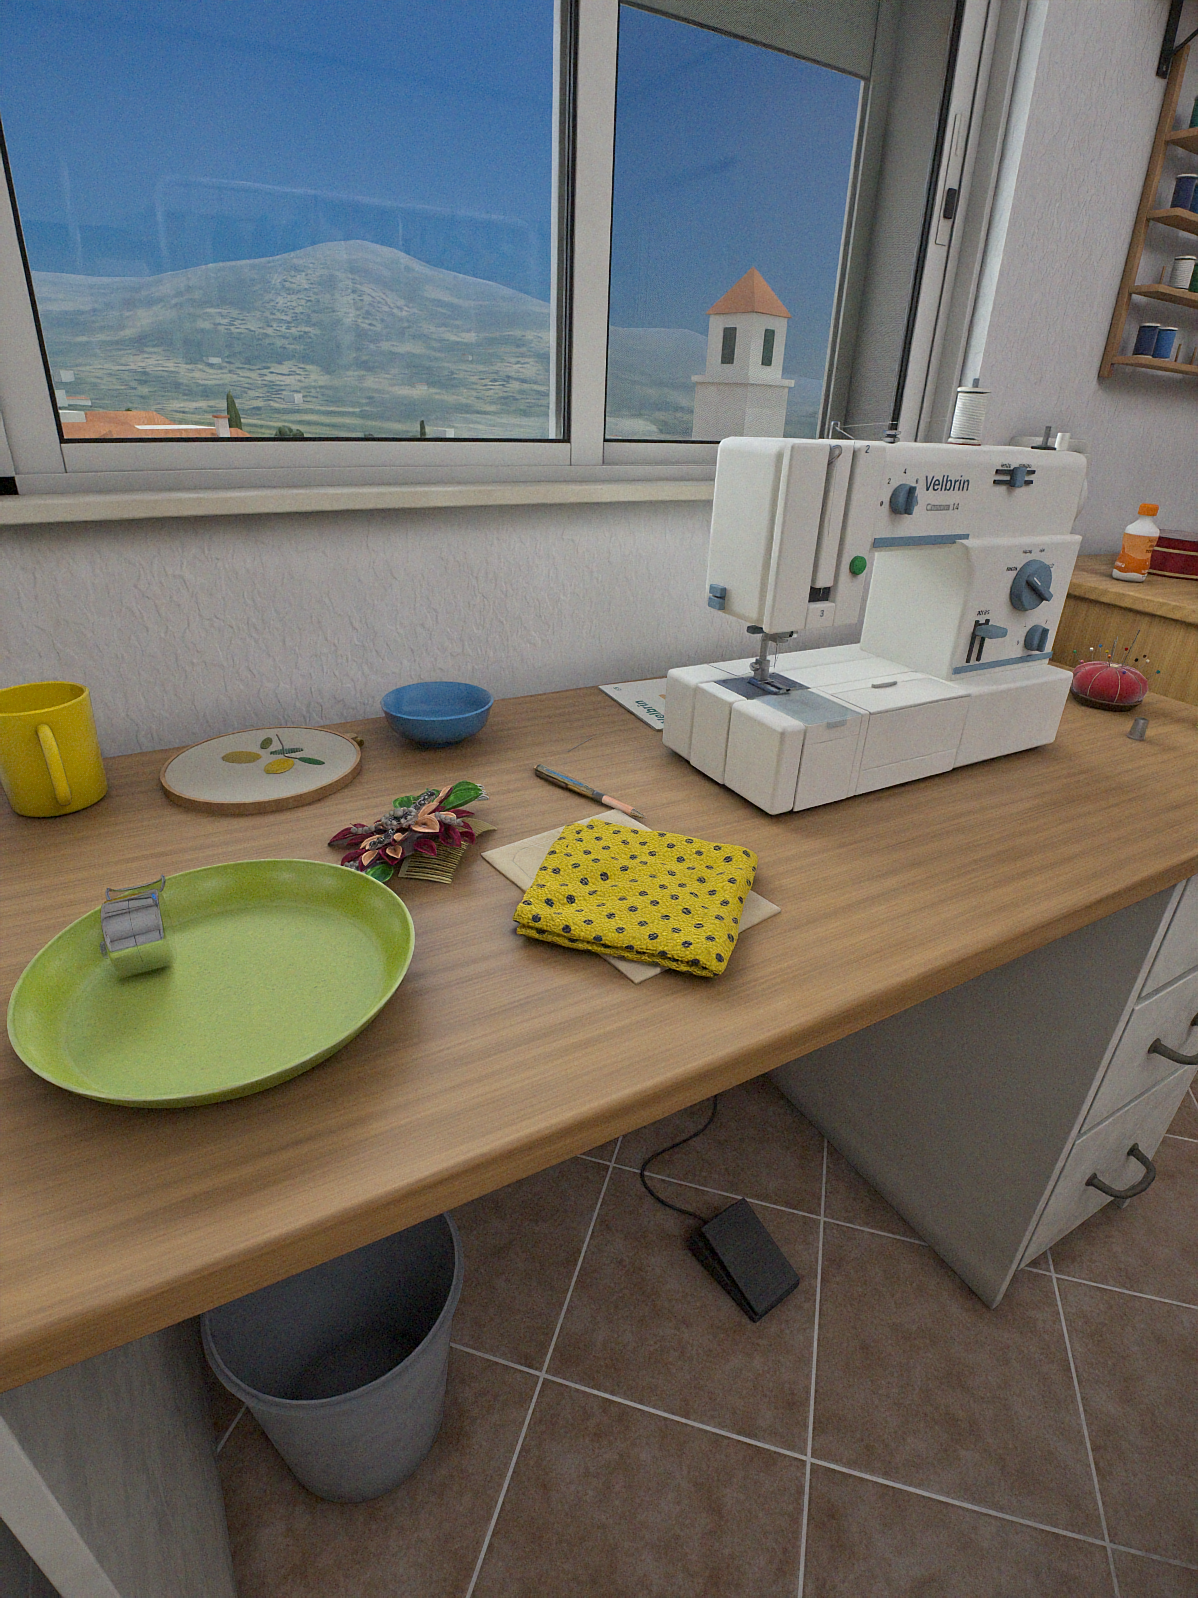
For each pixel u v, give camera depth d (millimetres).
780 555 595
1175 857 631
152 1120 367
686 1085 412
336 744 751
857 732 665
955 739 738
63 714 597
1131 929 774
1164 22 1015
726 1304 1024
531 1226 1115
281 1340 875
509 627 913
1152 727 907
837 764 669
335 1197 336
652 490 898
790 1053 449
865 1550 789
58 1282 296
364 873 533
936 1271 1071
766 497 595
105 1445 456
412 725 739
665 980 474
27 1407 353
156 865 566
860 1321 1007
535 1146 372
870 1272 1068
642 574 971
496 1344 968
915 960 500
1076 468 730
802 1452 871
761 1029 439
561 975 475
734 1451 871
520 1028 434
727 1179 1197
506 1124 375
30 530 657
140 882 546
